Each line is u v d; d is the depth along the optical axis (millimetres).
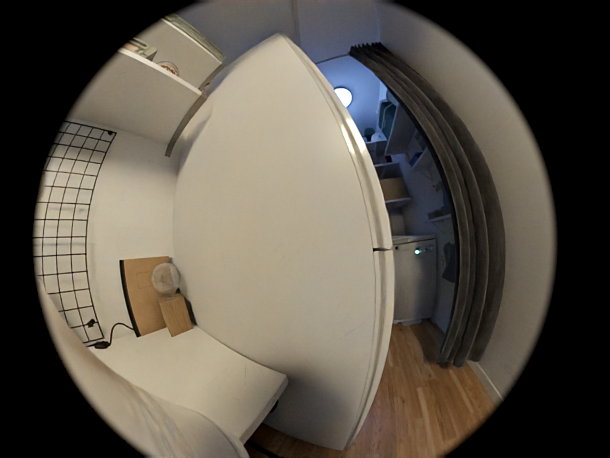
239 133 188
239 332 198
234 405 83
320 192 128
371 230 120
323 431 121
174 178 371
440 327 548
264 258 161
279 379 139
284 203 147
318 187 129
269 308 161
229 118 212
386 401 266
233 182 188
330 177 122
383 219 104
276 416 187
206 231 228
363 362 106
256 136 168
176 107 185
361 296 112
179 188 338
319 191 128
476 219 203
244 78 208
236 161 187
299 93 131
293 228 142
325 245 128
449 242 554
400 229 1404
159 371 95
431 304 707
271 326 162
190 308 314
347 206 117
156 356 126
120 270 173
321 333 130
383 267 109
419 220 975
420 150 623
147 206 279
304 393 142
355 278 115
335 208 122
